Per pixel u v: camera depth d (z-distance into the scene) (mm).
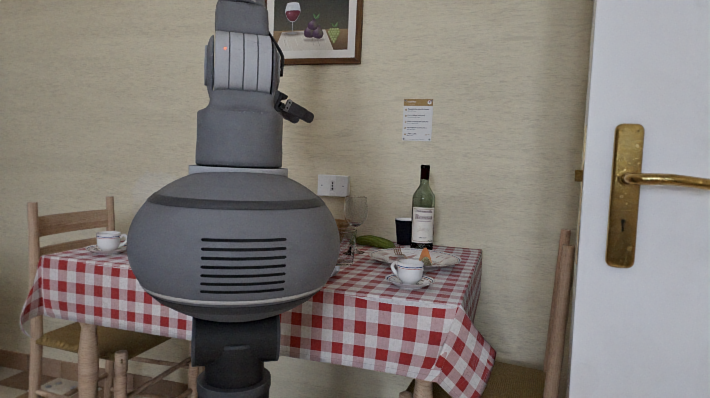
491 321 1786
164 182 2146
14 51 2342
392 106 1850
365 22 1863
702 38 798
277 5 1950
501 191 1755
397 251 1549
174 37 2097
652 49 818
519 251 1748
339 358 1134
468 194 1787
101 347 1564
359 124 1889
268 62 824
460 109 1781
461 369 1036
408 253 1544
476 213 1783
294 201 769
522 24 1709
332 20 1889
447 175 1805
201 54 2065
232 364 823
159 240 708
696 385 824
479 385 1056
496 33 1734
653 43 818
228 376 824
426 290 1168
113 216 1922
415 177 1838
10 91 2361
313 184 1953
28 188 2359
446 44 1784
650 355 841
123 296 1297
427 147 1821
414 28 1813
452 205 1805
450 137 1796
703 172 807
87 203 2267
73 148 2274
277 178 813
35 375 1634
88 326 1417
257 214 720
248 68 817
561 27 1675
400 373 1059
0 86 2377
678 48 808
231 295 708
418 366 1044
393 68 1842
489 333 1790
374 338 1110
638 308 843
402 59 1831
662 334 834
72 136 2272
